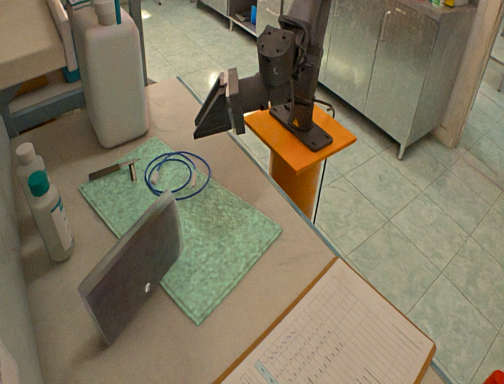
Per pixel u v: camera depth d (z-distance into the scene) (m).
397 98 2.163
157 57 3.214
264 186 0.741
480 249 1.834
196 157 0.793
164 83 1.019
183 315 0.532
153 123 0.875
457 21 1.894
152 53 3.274
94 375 0.453
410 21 1.908
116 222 0.643
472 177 2.290
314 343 0.508
